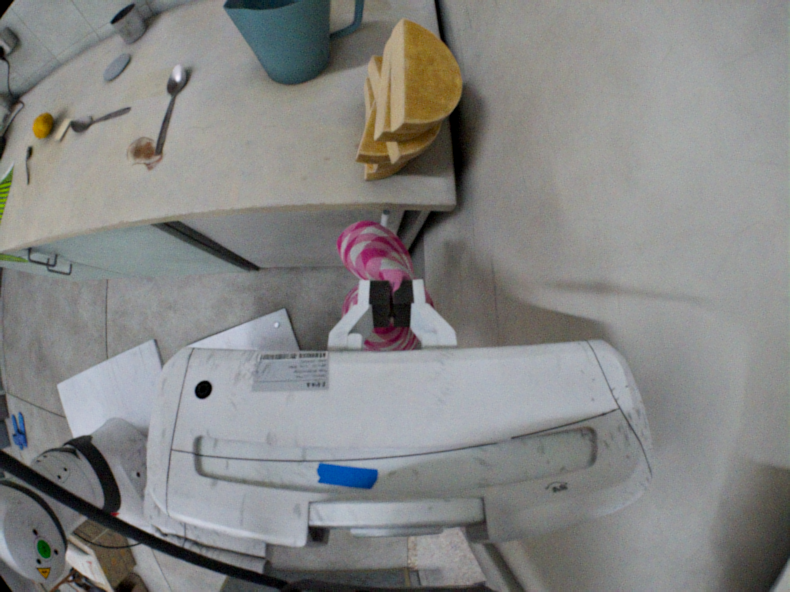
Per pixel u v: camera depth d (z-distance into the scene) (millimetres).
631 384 107
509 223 319
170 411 100
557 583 173
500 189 336
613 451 91
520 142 278
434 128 335
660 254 130
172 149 394
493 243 365
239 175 404
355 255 237
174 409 101
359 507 75
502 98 303
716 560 55
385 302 151
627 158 145
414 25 263
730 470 70
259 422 102
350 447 98
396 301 152
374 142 342
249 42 326
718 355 91
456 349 125
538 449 99
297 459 96
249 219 614
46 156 352
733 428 75
